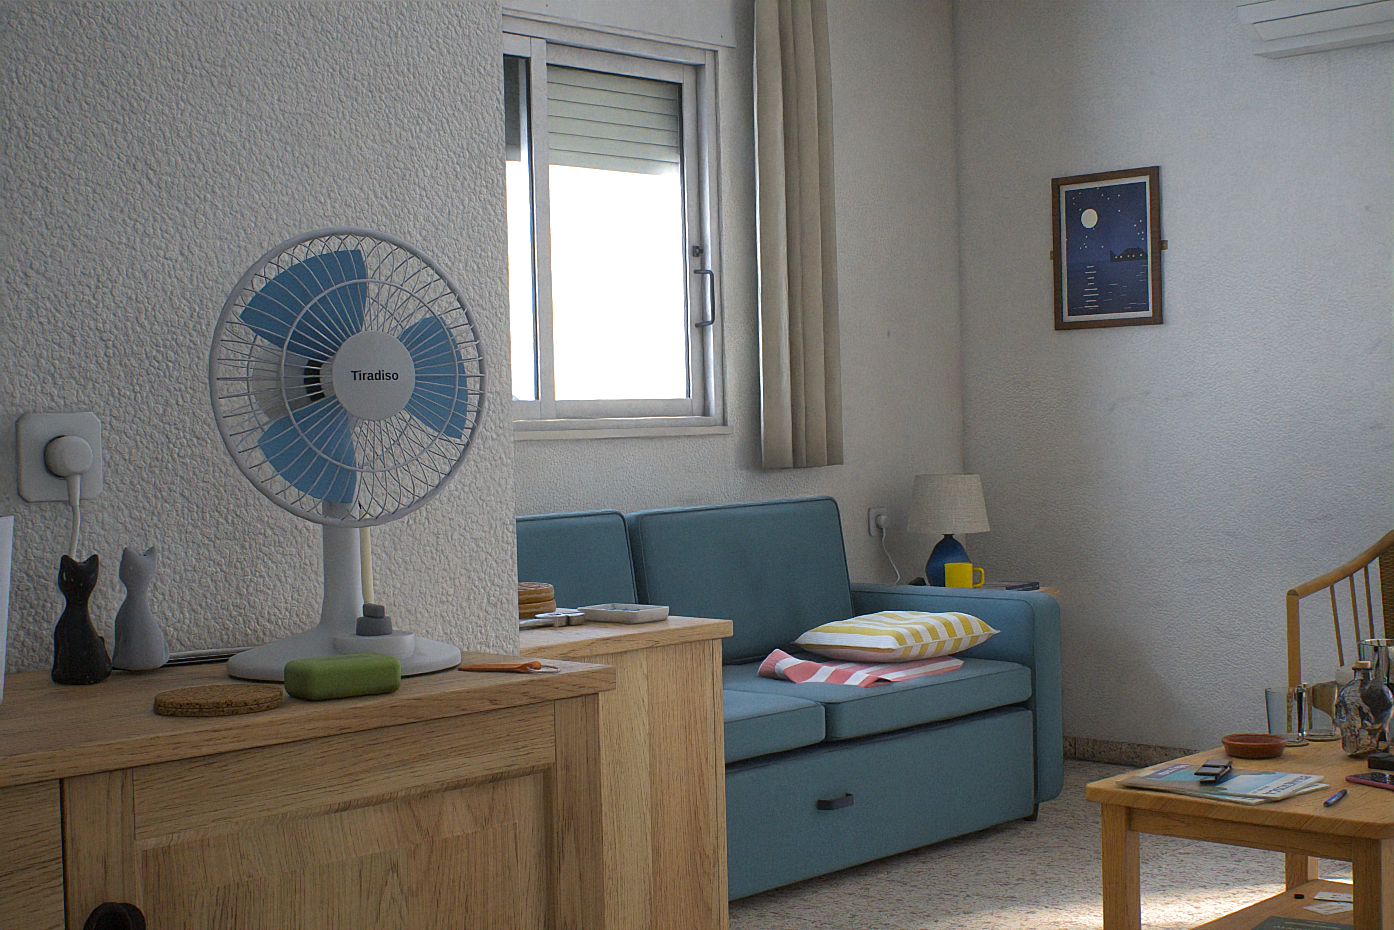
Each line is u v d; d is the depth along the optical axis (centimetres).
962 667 490.9
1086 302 593.2
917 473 610.7
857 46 590.4
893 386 602.3
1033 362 608.2
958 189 625.7
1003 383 616.3
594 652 245.4
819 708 440.6
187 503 195.9
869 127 594.4
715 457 545.1
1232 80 557.8
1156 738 582.4
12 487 182.5
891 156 602.0
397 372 173.0
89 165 188.3
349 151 210.2
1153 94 575.7
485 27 223.9
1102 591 593.7
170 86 194.6
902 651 483.0
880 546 597.4
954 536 624.4
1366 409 533.4
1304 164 543.5
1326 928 338.1
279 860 152.6
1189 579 573.0
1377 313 530.3
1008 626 508.5
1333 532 541.3
